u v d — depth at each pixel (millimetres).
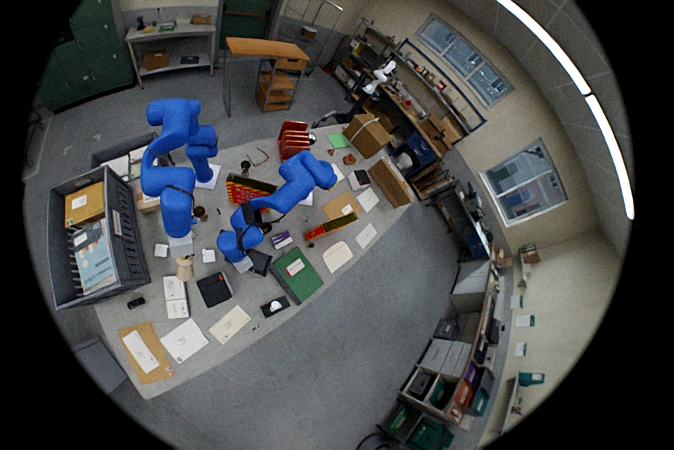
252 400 769
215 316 622
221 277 658
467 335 1708
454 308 2331
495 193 2578
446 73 2465
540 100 1396
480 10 1216
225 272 758
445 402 921
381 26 2899
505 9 790
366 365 1343
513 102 1771
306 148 1220
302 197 566
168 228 294
